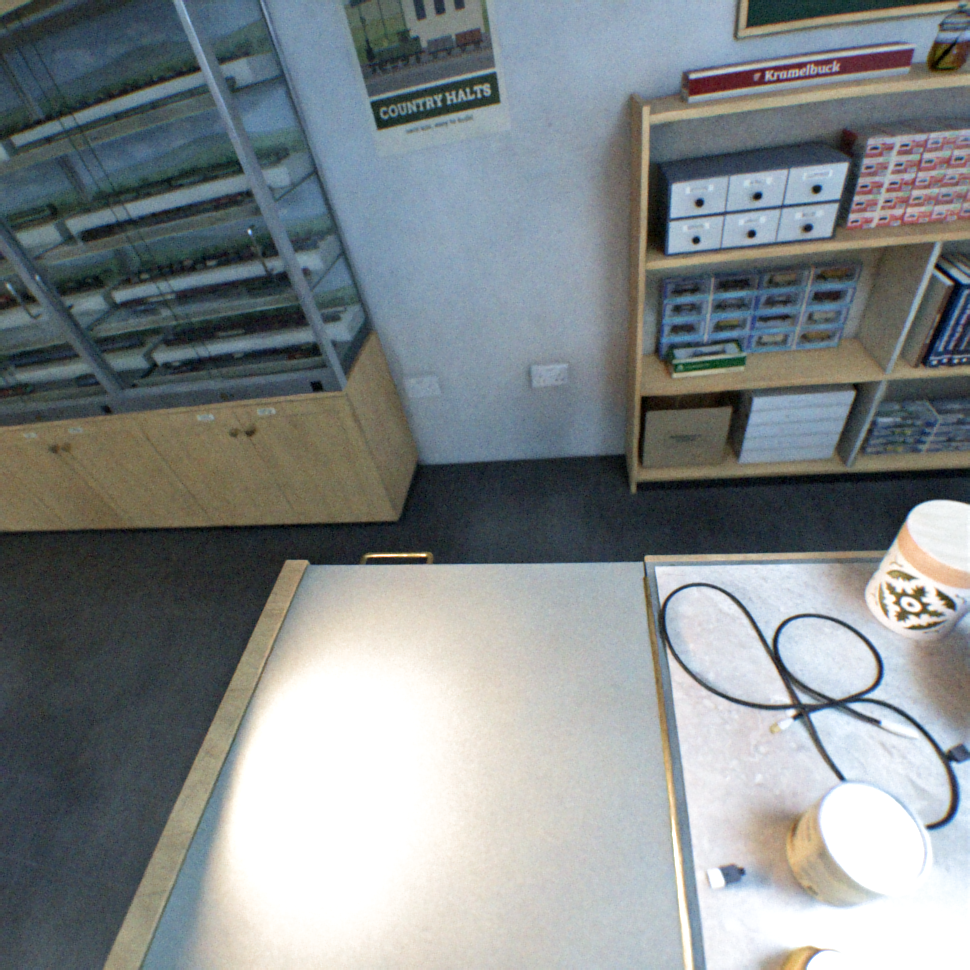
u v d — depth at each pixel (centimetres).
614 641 65.7
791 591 65.2
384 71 136.4
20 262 146.0
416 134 146.7
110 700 181.7
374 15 127.6
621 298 174.2
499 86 135.7
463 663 67.6
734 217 131.5
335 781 59.6
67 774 163.4
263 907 51.4
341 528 223.7
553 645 66.9
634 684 61.2
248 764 63.0
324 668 71.0
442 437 230.3
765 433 182.3
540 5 122.2
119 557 238.7
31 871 142.5
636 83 131.1
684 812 50.7
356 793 58.2
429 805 55.9
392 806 56.5
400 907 49.5
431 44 130.8
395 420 211.0
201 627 198.6
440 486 230.9
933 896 41.4
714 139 136.5
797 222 129.9
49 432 199.3
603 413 209.4
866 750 50.7
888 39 115.7
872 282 156.7
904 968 38.5
